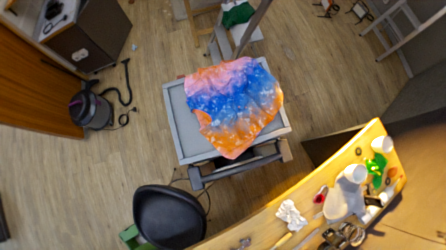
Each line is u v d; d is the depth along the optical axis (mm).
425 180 595
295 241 630
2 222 1060
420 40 1723
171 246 896
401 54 2123
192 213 950
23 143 1530
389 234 511
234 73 652
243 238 626
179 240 910
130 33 1980
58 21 993
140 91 1818
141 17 2042
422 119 1086
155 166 1656
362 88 1988
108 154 1641
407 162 839
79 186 1521
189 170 687
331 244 546
